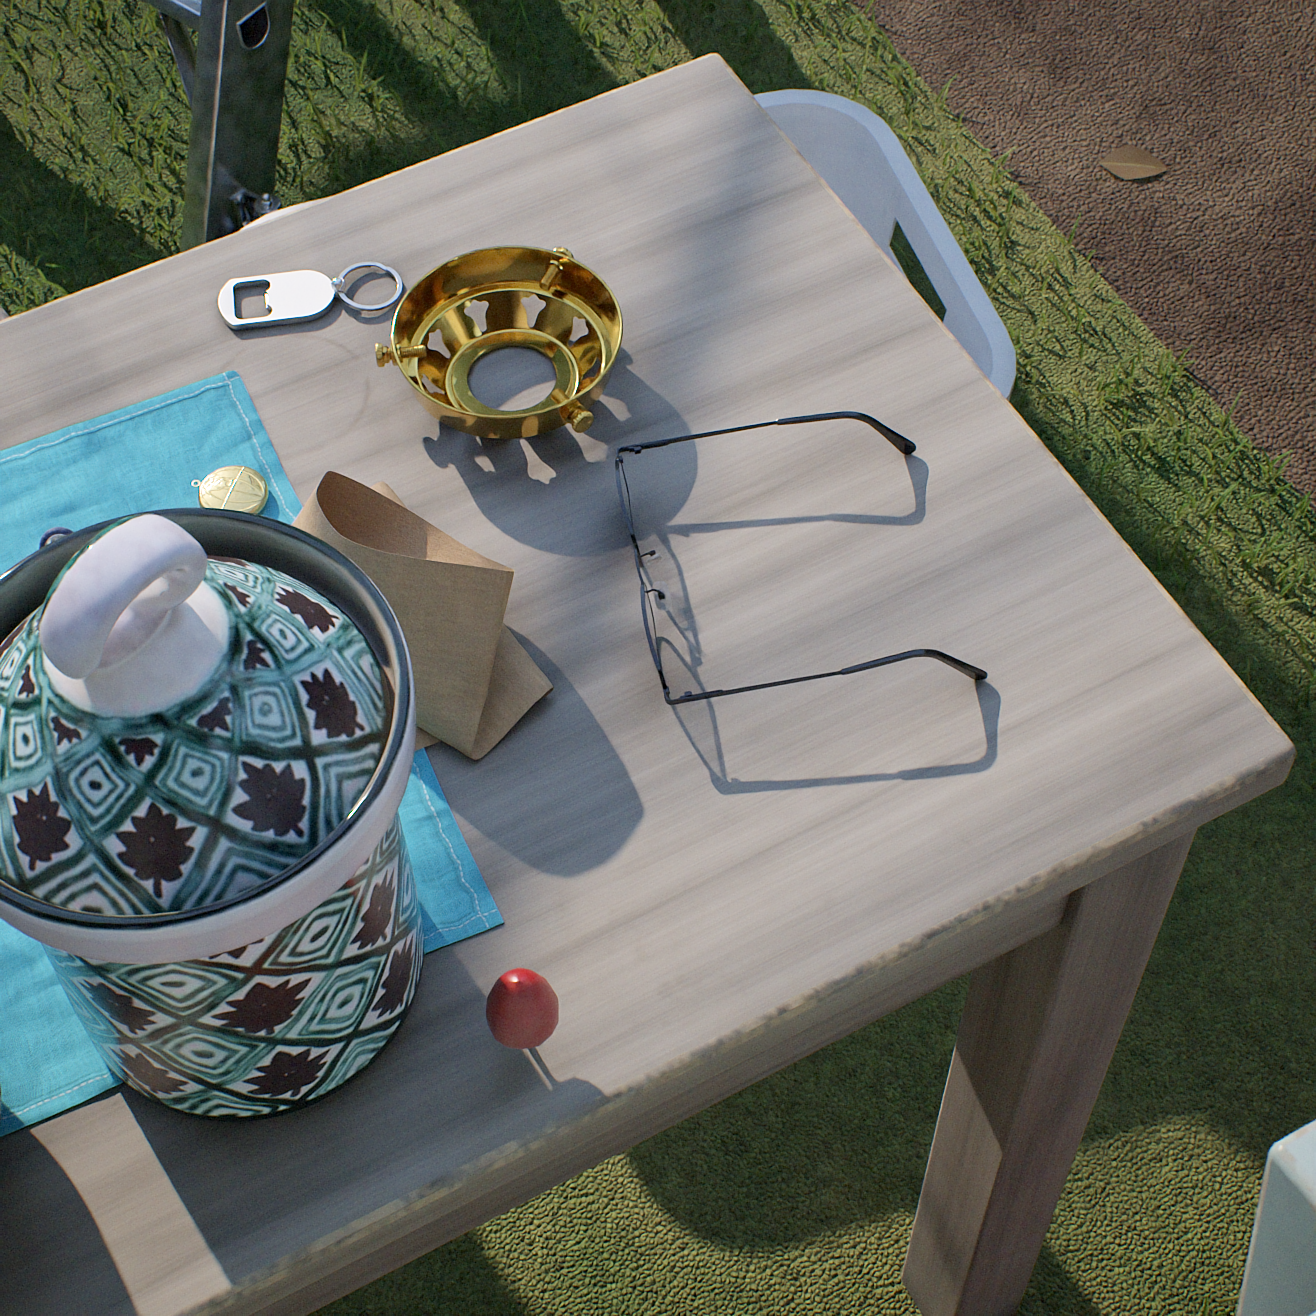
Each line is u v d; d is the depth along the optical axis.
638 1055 0.833
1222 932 1.682
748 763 0.906
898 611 0.949
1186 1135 1.589
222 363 1.040
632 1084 0.827
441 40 2.293
